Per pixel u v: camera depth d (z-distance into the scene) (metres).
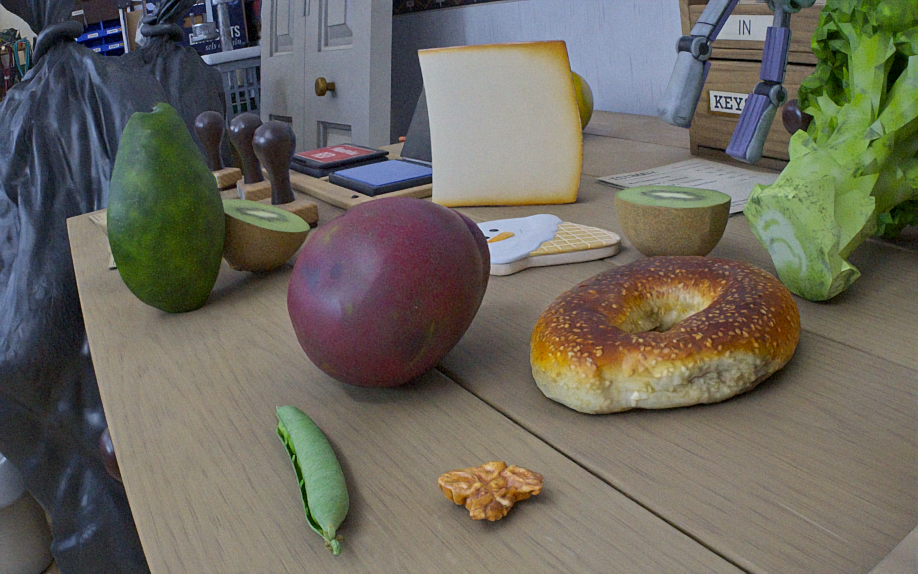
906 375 0.256
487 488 0.218
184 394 0.317
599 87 1.003
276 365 0.337
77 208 0.918
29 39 3.014
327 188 0.653
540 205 0.551
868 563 0.169
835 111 0.376
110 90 0.943
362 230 0.272
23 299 0.843
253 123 0.646
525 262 0.421
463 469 0.227
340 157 0.733
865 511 0.190
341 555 0.207
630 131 0.818
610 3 0.937
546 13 1.057
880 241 0.401
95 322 0.418
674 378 0.254
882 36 0.337
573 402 0.265
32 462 0.893
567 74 0.516
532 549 0.202
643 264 0.316
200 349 0.363
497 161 0.548
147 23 1.372
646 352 0.259
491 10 1.173
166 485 0.248
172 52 1.371
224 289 0.449
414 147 0.703
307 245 0.289
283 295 0.426
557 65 0.515
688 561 0.187
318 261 0.276
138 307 0.435
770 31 0.386
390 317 0.264
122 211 0.381
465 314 0.290
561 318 0.290
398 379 0.284
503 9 1.145
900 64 0.357
